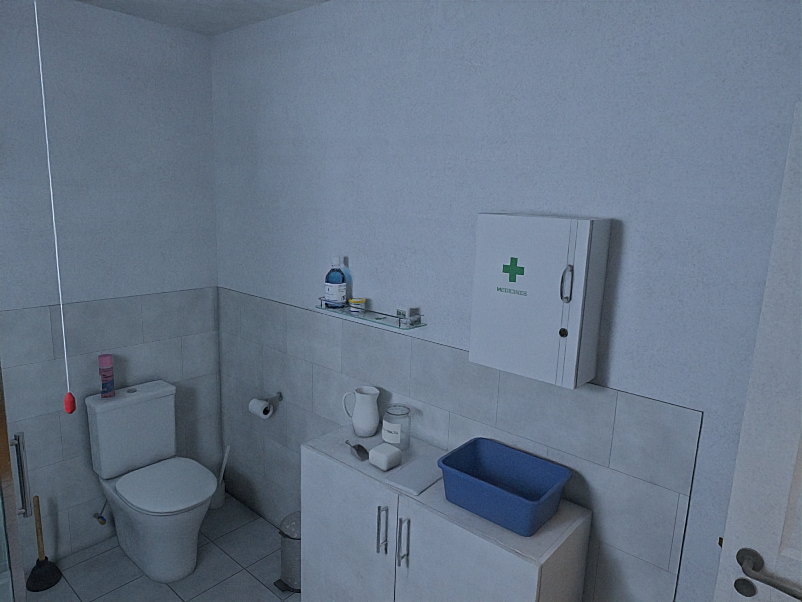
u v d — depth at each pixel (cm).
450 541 162.0
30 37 220.5
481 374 190.9
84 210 245.3
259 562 263.0
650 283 150.5
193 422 302.8
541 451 178.8
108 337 261.0
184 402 296.7
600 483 166.5
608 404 161.8
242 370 294.6
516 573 147.6
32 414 241.2
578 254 146.6
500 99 173.9
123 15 245.2
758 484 118.3
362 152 216.9
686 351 146.5
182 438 299.2
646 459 156.4
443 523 163.0
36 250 233.5
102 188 249.6
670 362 149.6
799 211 107.7
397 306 203.7
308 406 259.4
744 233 134.4
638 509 159.7
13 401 234.9
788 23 123.8
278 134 250.6
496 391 187.6
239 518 297.3
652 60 143.4
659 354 151.2
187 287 288.7
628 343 156.5
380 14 202.2
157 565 244.1
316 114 232.0
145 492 237.5
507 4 168.4
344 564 197.4
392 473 185.0
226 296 296.2
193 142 279.0
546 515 160.1
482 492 160.7
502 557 150.0
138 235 265.2
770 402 114.9
